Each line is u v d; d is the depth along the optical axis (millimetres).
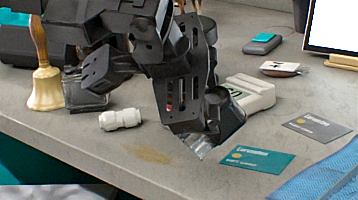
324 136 982
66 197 1129
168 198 913
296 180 886
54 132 1094
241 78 1112
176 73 798
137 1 710
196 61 805
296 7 1344
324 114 1044
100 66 802
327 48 1211
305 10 1332
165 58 776
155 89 803
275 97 1082
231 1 1591
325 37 1213
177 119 770
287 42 1329
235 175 917
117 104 1162
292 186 874
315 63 1222
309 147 961
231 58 1288
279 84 1160
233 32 1413
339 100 1081
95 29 743
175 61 771
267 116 1059
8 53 1334
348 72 1171
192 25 836
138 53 756
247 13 1512
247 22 1459
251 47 1285
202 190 893
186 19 844
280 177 900
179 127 777
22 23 1625
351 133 983
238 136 1013
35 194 1149
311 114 1047
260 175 910
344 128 996
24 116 1161
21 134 1153
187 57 792
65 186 1161
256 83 1087
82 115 1139
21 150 1516
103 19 725
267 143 984
